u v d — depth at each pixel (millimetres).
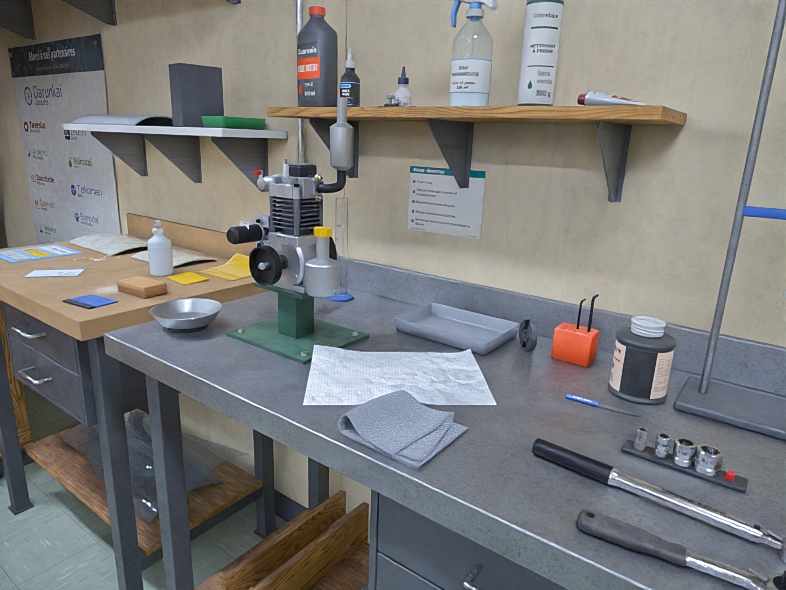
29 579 1595
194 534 1554
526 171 1118
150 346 1010
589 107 831
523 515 589
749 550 549
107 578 1609
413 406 779
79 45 2065
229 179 1698
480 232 1206
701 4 886
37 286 1361
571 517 588
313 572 1313
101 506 1588
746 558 538
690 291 980
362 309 1275
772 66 733
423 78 1219
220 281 1470
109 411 1269
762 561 535
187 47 1693
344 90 1174
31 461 1877
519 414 808
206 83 1459
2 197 2845
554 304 1110
